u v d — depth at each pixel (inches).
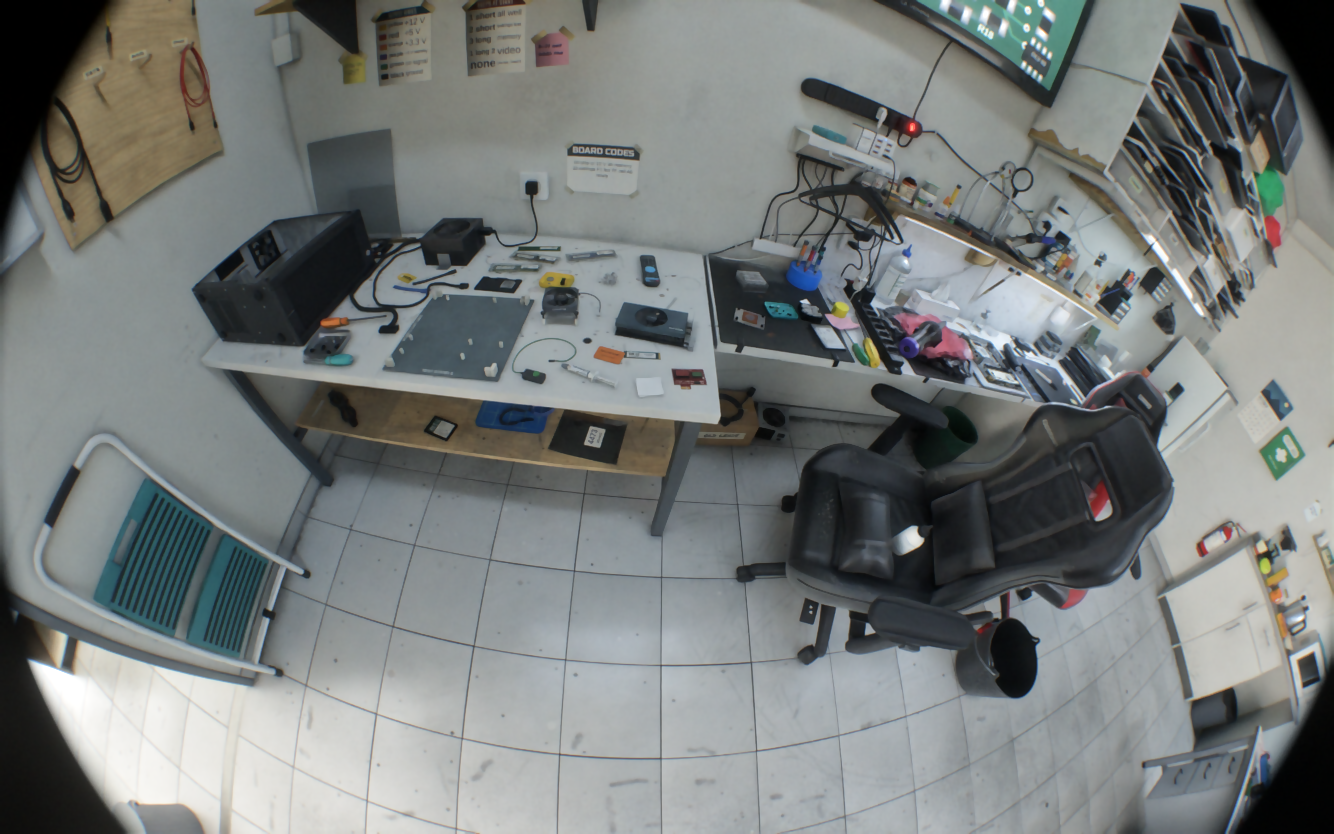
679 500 55.72
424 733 27.89
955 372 38.78
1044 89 21.67
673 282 40.08
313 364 24.14
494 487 51.18
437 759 26.33
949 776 30.30
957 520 33.69
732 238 44.41
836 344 37.22
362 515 42.87
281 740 19.42
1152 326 48.03
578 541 48.76
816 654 39.80
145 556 11.46
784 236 44.00
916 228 41.50
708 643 42.60
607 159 36.36
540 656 37.89
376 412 41.63
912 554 36.45
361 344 26.68
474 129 31.91
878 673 41.51
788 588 49.04
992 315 51.44
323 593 34.09
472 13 22.00
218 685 18.87
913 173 34.72
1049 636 45.14
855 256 45.56
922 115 30.32
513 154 34.88
